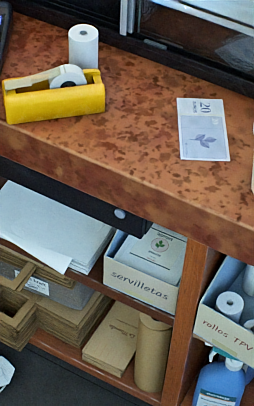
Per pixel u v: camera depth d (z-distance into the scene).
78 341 1.690
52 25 1.327
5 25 1.261
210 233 1.102
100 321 1.750
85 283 1.432
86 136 1.154
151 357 1.523
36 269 1.596
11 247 1.478
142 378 1.603
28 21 1.333
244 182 1.106
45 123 1.169
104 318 1.717
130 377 1.661
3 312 1.754
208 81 1.242
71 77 1.146
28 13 1.336
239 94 1.227
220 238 1.099
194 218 1.097
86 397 1.766
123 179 1.116
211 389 1.514
